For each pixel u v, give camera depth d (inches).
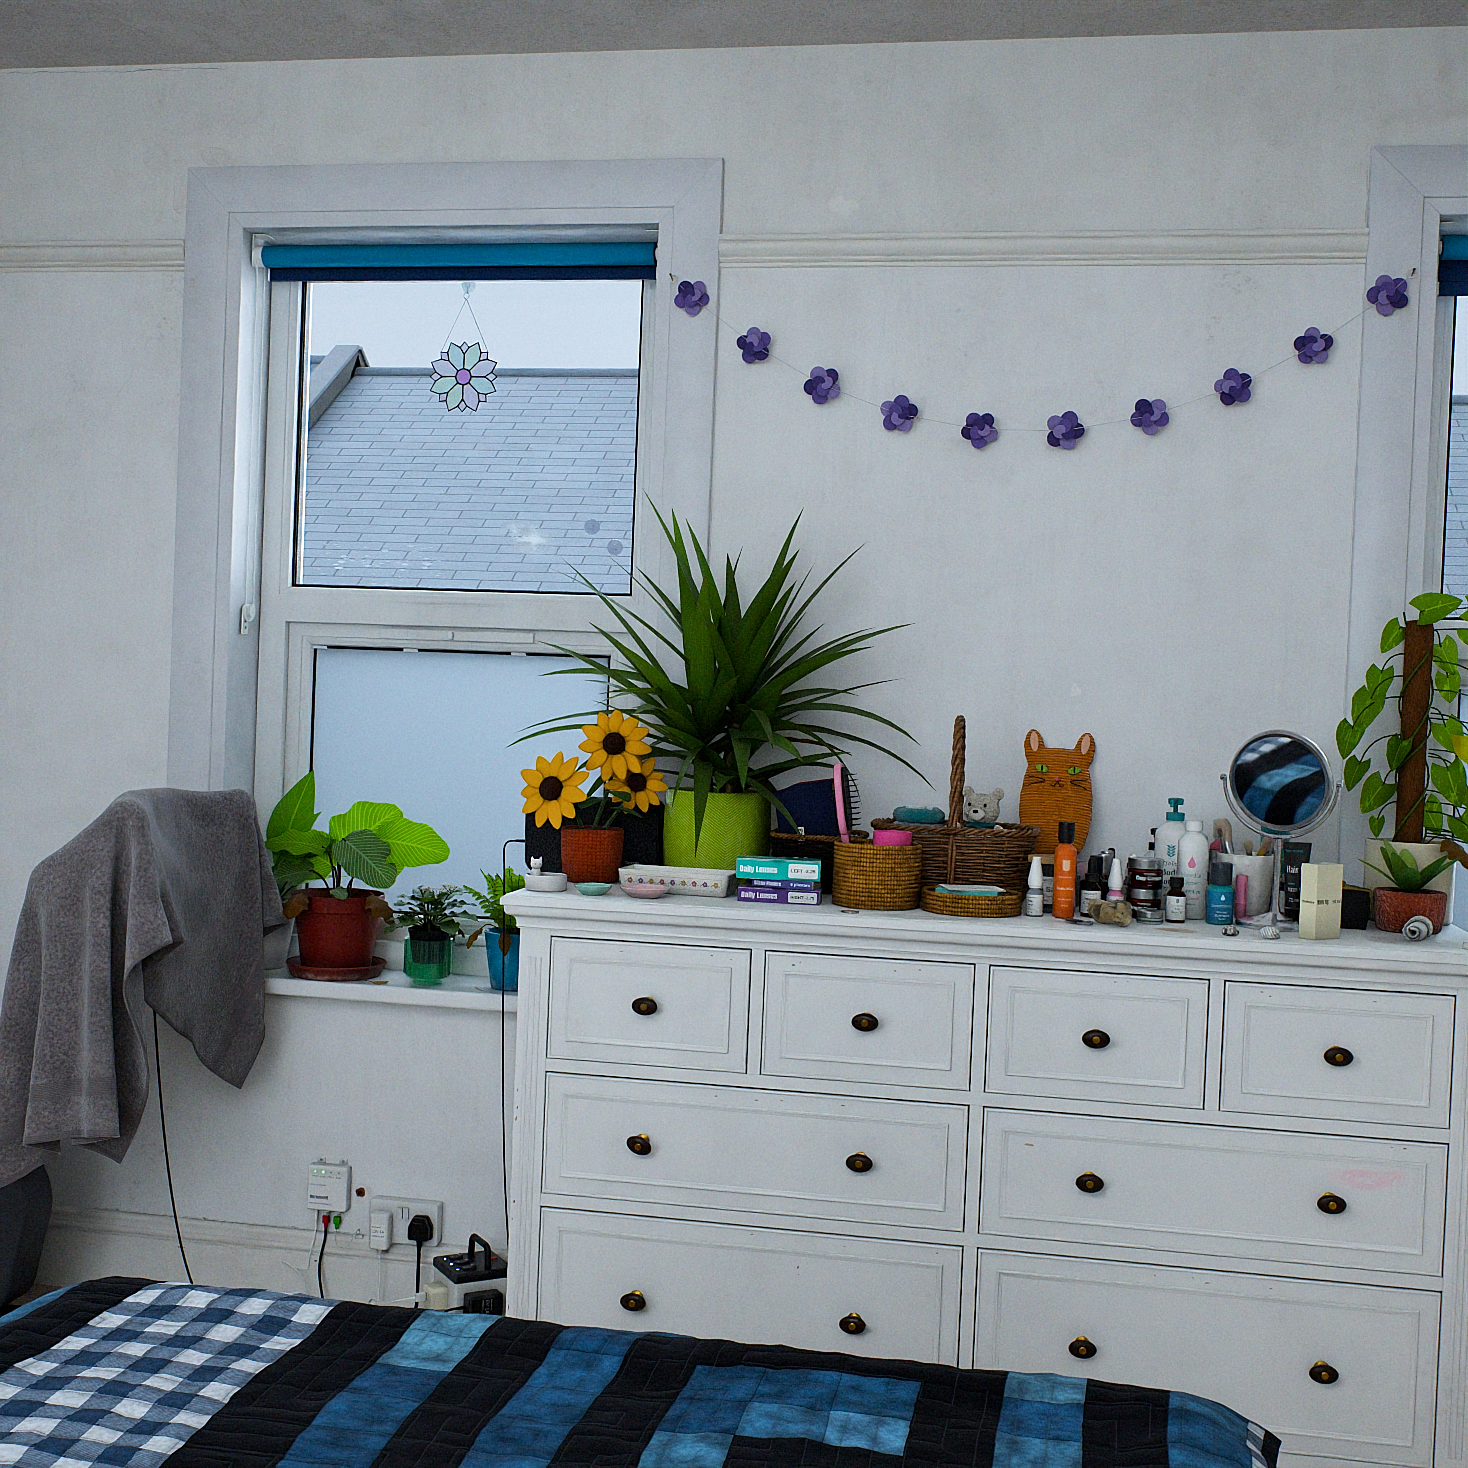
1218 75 128.23
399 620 145.37
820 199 133.66
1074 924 110.56
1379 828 118.22
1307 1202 106.65
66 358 145.26
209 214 141.96
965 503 131.90
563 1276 115.29
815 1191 112.17
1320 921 107.45
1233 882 119.29
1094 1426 69.92
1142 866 114.74
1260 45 127.67
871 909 113.83
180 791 131.08
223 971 133.66
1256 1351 107.29
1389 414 125.56
